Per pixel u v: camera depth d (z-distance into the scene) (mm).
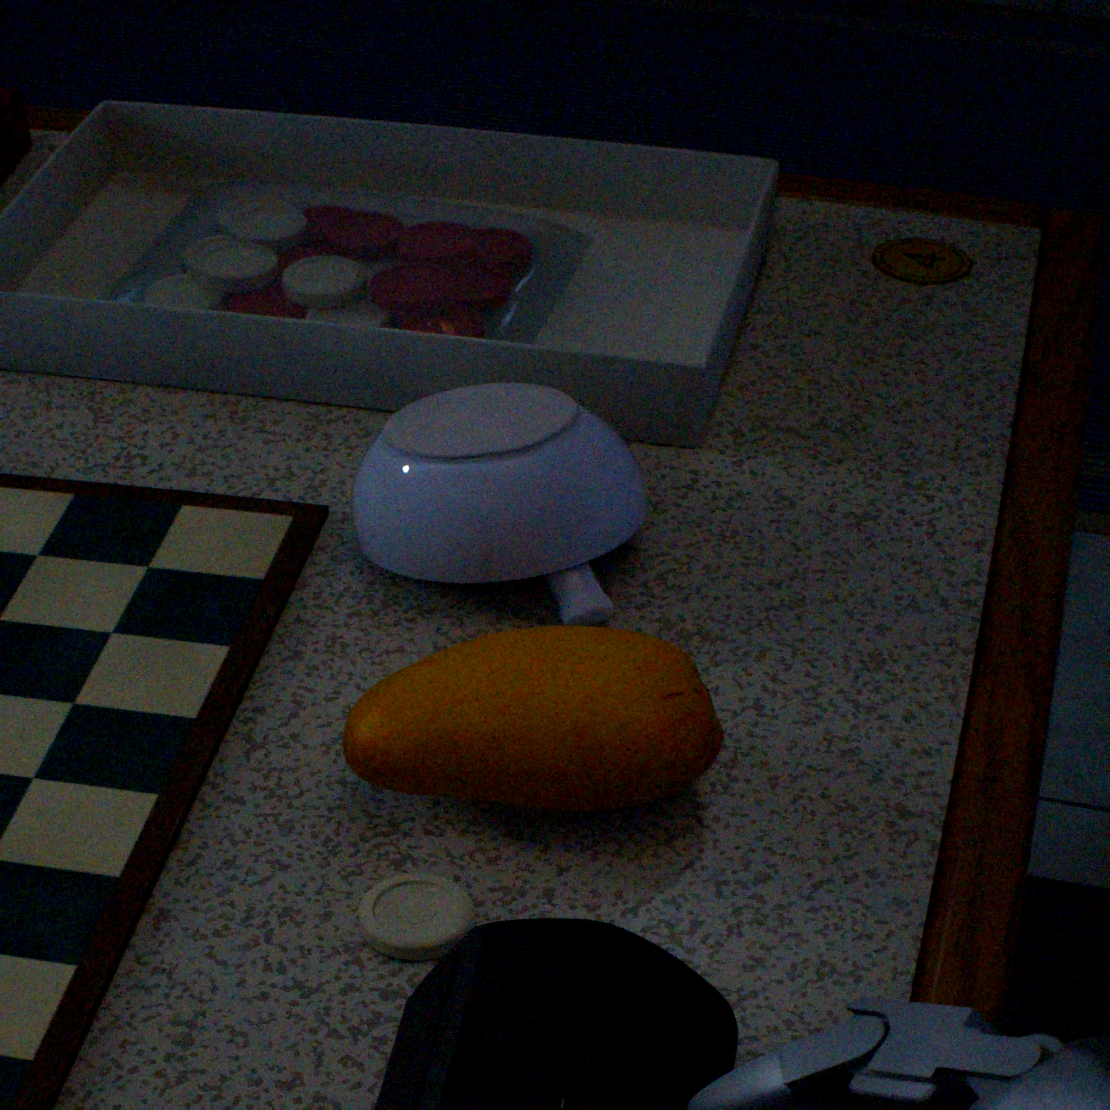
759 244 840
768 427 793
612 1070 535
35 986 617
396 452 703
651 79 2417
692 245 876
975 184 2236
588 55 2464
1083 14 2532
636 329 834
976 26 2507
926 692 693
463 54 2474
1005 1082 436
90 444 799
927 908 631
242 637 714
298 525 753
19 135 943
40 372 831
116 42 2533
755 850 649
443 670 636
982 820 654
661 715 617
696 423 772
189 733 684
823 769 671
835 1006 608
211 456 791
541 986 548
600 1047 537
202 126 901
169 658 709
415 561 707
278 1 2597
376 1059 602
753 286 859
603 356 754
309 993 618
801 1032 602
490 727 623
